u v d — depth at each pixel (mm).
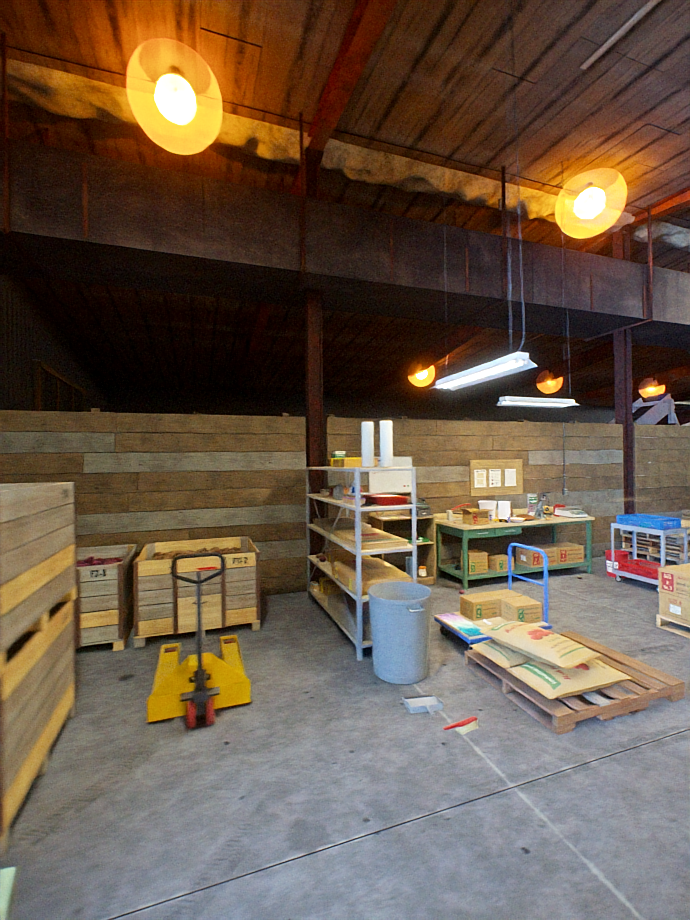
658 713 2954
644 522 5717
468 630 3943
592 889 1754
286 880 1810
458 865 1866
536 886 1769
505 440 7004
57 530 2699
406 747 2640
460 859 1894
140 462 5197
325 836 2020
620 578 6055
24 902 1734
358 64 4334
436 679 3455
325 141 5618
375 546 3932
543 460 7266
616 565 6310
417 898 1728
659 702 3086
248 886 1786
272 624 4682
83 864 1895
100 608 4027
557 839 1987
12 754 2049
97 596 4023
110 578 4057
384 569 4284
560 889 1756
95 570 4015
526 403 5999
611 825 2058
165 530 5284
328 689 3326
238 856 1923
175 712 2943
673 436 8339
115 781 2390
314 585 5400
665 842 1963
